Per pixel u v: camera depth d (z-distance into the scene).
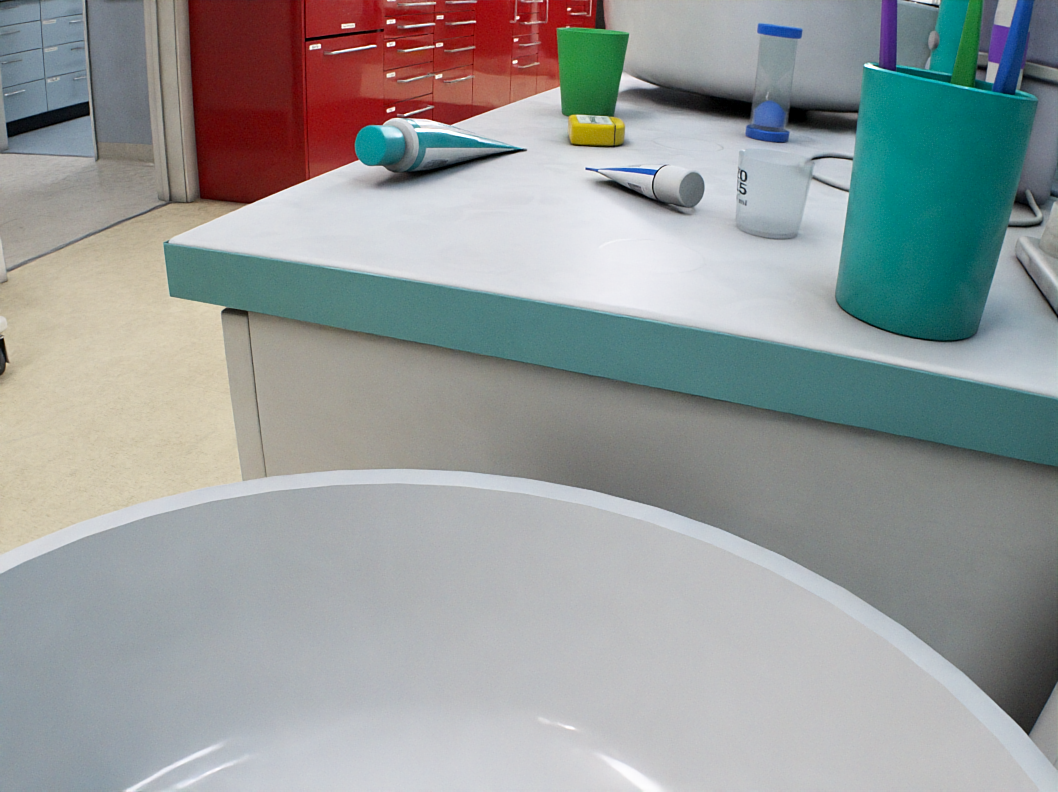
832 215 0.491
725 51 0.772
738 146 0.676
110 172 3.613
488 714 0.345
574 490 0.324
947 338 0.322
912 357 0.306
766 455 0.341
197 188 3.158
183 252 0.387
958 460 0.315
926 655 0.247
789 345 0.314
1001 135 0.281
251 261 0.376
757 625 0.293
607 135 0.625
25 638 0.264
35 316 2.094
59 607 0.274
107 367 1.845
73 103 4.973
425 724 0.344
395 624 0.342
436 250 0.385
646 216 0.457
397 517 0.327
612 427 0.359
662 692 0.322
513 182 0.511
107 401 1.702
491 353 0.356
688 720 0.317
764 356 0.318
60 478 1.435
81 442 1.550
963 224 0.297
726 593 0.298
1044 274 0.385
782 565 0.287
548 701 0.342
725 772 0.307
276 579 0.324
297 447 0.423
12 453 1.494
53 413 1.642
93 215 2.970
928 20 0.773
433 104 3.903
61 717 0.278
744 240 0.428
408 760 0.334
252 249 0.378
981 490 0.316
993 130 0.279
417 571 0.335
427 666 0.346
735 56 0.771
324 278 0.367
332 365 0.393
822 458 0.334
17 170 3.710
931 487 0.323
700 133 0.720
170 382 1.796
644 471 0.363
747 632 0.296
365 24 3.144
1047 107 0.545
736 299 0.349
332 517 0.323
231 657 0.323
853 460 0.330
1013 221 0.514
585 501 0.318
